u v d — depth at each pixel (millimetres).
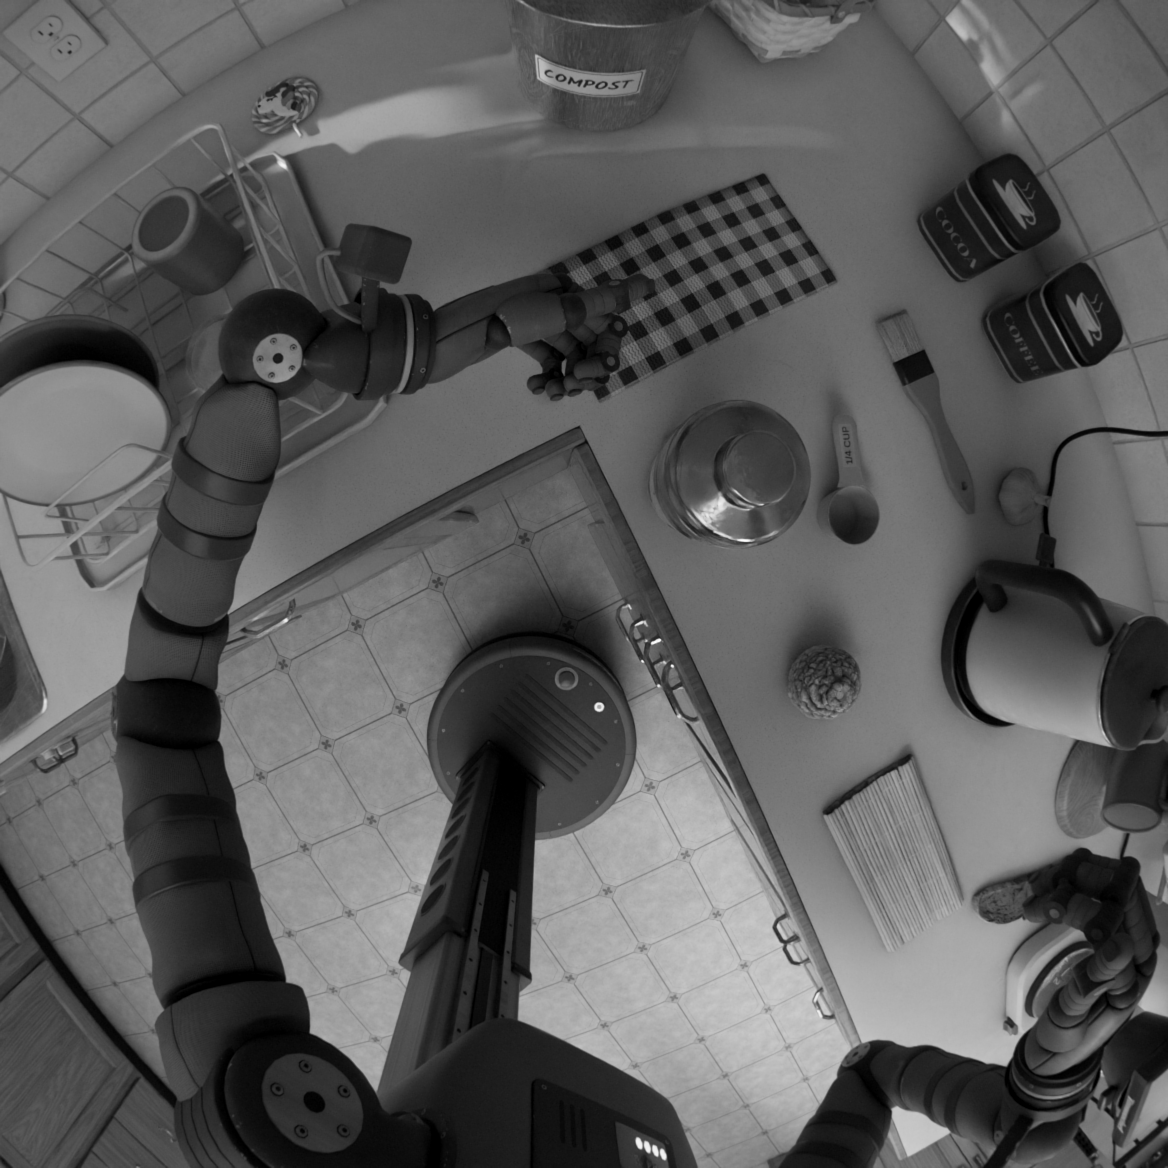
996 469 600
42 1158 829
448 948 634
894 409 588
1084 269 460
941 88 549
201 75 494
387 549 906
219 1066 197
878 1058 444
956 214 503
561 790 1318
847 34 545
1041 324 495
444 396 564
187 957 240
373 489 568
